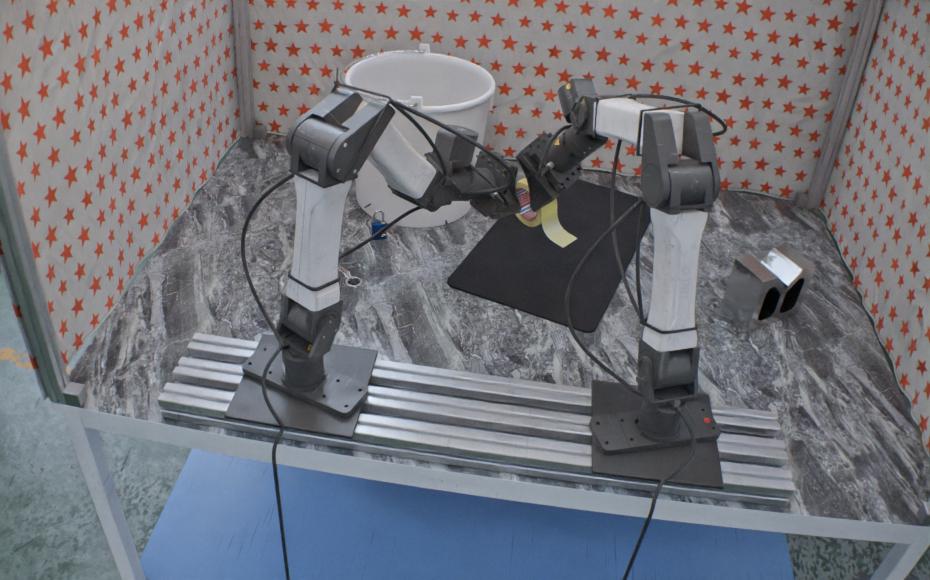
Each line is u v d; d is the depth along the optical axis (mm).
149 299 1469
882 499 1135
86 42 1207
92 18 1214
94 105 1269
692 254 1050
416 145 1563
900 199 1428
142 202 1520
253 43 1889
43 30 1087
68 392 1226
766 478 1128
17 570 1852
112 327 1400
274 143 1989
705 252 1671
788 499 1117
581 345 1153
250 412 1187
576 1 1702
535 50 1791
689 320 1085
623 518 1793
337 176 1026
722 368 1374
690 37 1698
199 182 1795
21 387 2370
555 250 1641
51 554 1900
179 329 1404
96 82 1264
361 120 1027
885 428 1259
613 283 1557
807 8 1608
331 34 1846
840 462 1197
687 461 1090
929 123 1324
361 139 1031
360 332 1418
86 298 1345
